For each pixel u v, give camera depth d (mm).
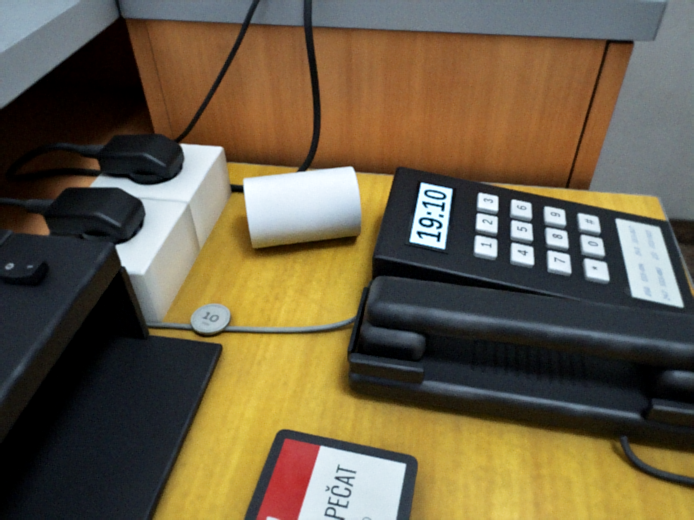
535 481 299
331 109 493
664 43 1272
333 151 521
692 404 292
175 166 431
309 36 425
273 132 518
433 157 507
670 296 353
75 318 287
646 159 1457
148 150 418
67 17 407
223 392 344
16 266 294
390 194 403
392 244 363
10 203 387
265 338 374
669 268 372
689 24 1239
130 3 460
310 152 481
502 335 304
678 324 298
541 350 335
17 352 259
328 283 411
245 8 447
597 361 328
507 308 309
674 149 1428
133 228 379
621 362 327
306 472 288
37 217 476
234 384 348
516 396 312
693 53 1275
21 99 638
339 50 458
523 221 394
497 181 512
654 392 305
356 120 496
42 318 274
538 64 439
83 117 604
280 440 301
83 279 295
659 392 301
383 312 313
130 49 623
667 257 380
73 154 549
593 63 431
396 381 322
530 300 313
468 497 293
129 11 465
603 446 313
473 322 305
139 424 319
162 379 342
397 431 322
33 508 285
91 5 433
